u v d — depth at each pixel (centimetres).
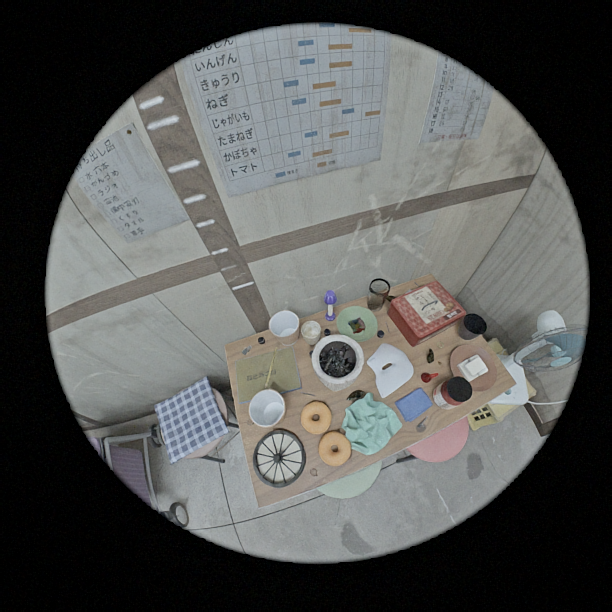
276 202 53.4
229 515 95.3
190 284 62.8
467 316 81.5
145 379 92.1
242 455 111.6
